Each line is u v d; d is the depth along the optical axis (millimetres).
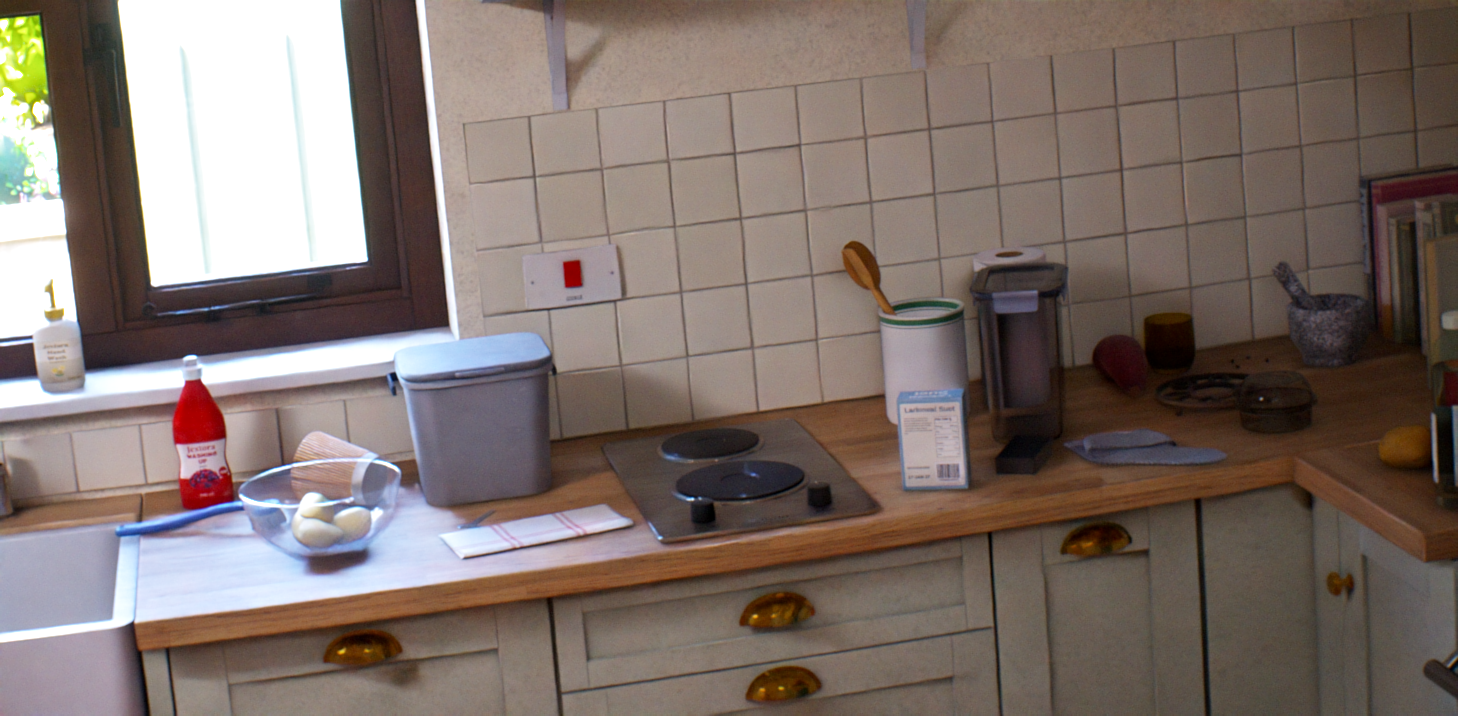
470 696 3308
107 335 3917
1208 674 3470
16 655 3182
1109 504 3374
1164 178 4002
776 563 3307
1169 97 3992
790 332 3925
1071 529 3413
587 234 3862
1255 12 4012
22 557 3633
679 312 3894
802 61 3901
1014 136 3956
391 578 3274
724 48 3880
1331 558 3416
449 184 3831
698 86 3879
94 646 3196
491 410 3567
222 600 3241
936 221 3950
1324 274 4060
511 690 3307
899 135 3927
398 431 3841
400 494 3662
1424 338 3844
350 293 3992
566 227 3856
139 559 3454
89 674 3199
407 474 3766
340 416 3825
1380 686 3298
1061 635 3432
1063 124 3968
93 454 3771
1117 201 3992
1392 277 3936
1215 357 3975
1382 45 4044
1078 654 3438
